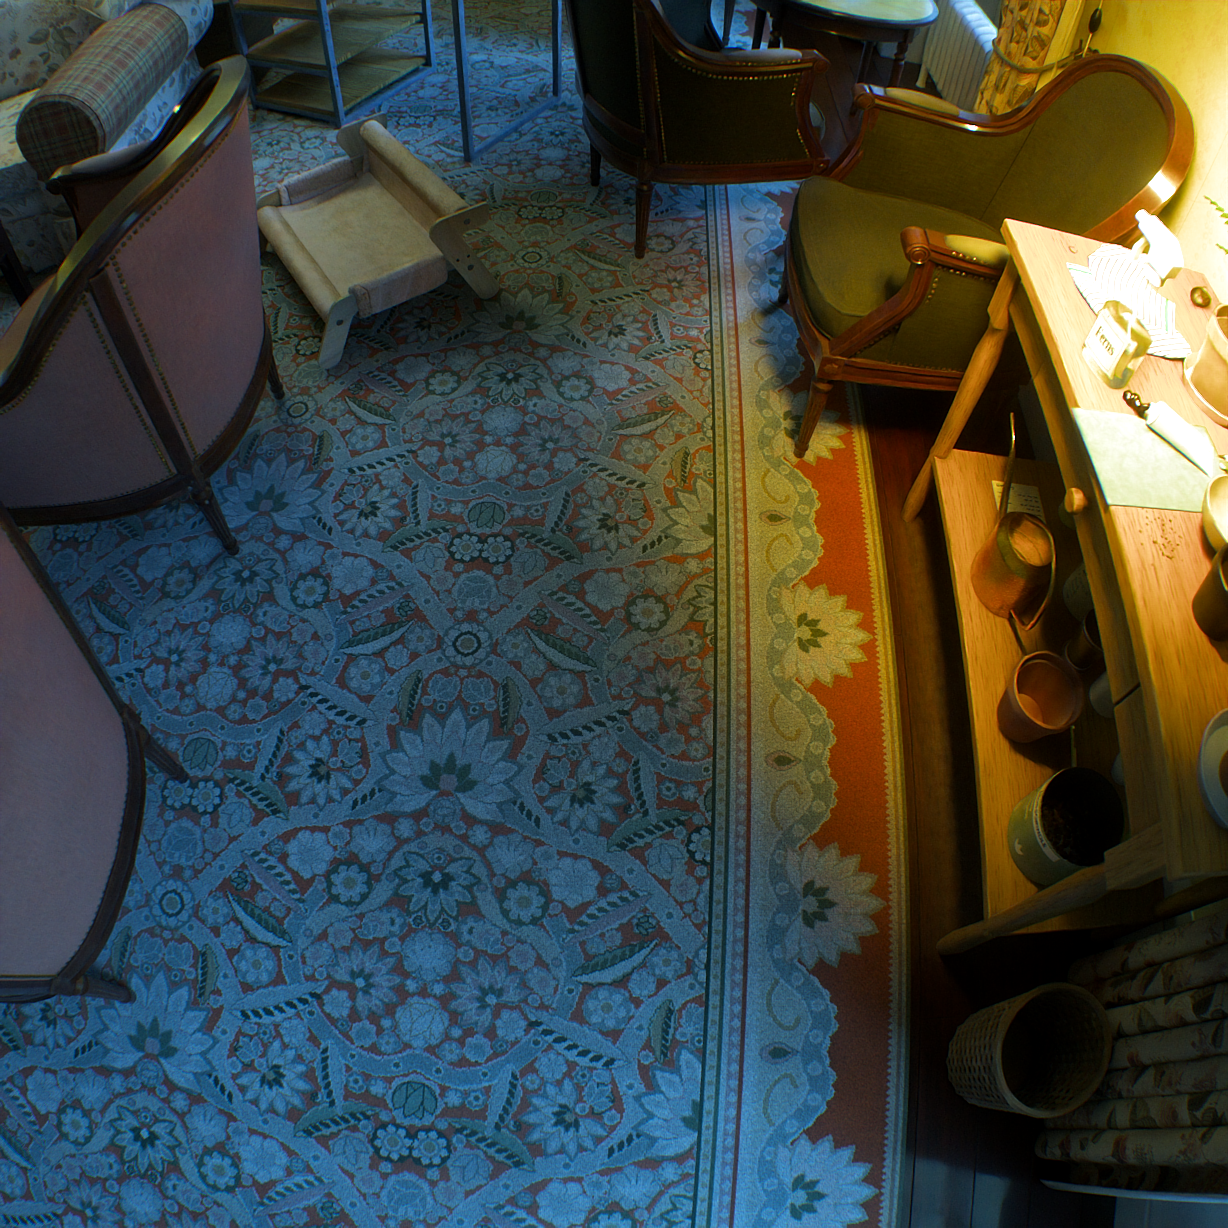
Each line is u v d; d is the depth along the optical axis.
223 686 1.590
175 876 1.409
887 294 1.549
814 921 1.409
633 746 1.558
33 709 0.830
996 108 1.711
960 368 1.581
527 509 1.794
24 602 0.834
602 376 1.975
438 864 1.447
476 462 1.849
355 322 2.060
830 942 1.391
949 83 2.534
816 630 1.676
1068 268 1.121
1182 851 0.709
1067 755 1.327
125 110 1.871
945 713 1.601
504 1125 1.236
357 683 1.603
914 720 1.594
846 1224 1.147
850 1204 1.165
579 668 1.628
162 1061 1.244
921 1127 1.231
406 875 1.435
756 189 2.374
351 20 2.521
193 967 1.332
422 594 1.695
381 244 2.048
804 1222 1.153
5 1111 1.150
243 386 1.523
